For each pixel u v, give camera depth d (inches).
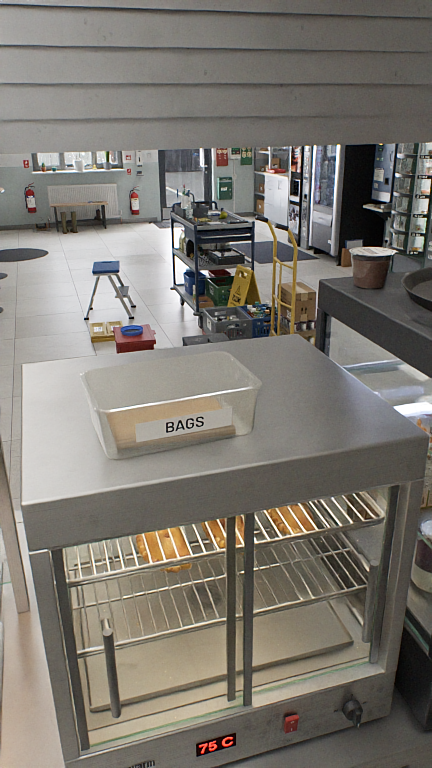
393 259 272.27
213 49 38.25
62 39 35.44
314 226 326.66
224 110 40.17
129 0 35.34
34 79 36.12
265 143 42.10
